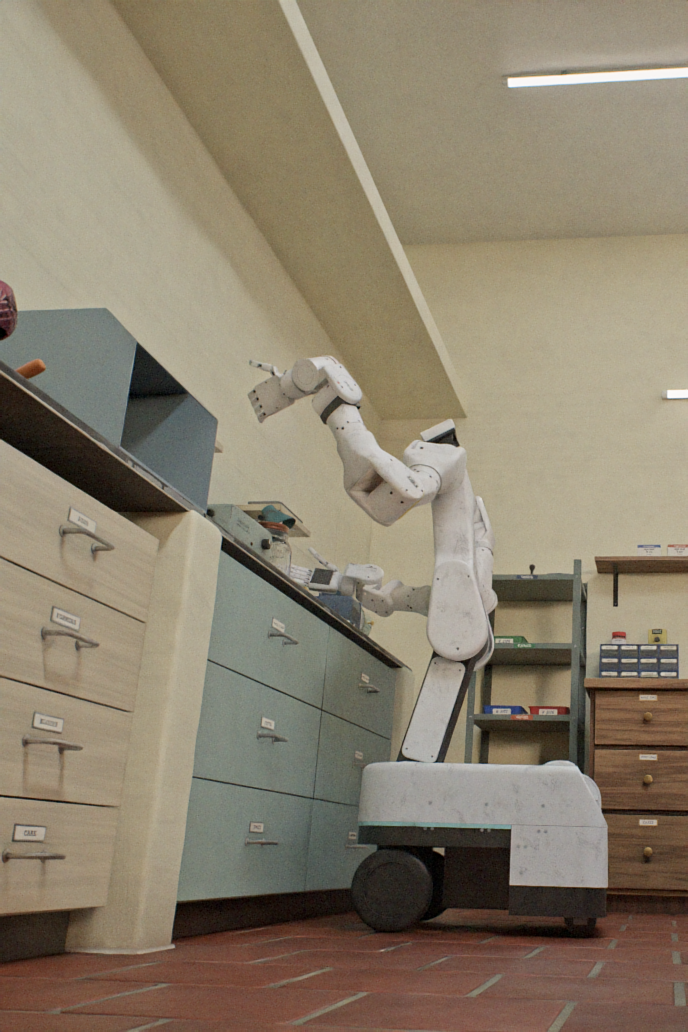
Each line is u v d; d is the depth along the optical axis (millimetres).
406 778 2320
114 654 1688
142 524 1880
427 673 2594
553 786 2305
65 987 1244
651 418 4508
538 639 4275
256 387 2452
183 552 1855
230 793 2076
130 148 2482
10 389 1395
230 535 2054
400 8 3535
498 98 3942
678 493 4394
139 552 1769
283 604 2368
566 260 4788
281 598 2355
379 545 4475
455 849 2400
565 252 4801
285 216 3179
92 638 1623
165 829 1754
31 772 1466
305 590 2482
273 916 2452
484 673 4223
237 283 3100
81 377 1840
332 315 3758
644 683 3570
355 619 3304
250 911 2317
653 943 2165
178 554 1854
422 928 2421
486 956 1793
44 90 2139
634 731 3561
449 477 2482
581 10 3522
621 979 1494
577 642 3884
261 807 2234
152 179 2588
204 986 1290
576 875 2246
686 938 2334
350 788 2862
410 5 3521
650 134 4115
